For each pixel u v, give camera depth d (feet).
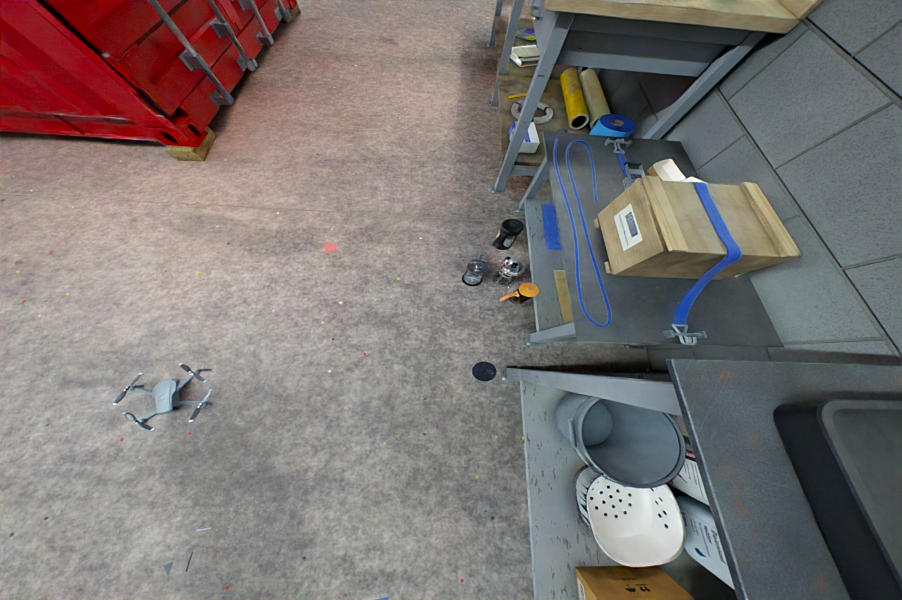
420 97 6.292
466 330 3.891
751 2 2.515
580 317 2.372
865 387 0.943
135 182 4.659
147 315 3.682
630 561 2.082
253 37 5.932
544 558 2.321
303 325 3.765
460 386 3.550
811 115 2.319
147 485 2.895
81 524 2.727
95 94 3.951
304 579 2.661
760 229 2.114
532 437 2.723
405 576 2.719
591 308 2.418
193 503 2.856
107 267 3.946
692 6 2.375
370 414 3.335
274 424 3.220
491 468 3.172
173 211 4.450
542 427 2.769
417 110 6.069
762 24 2.456
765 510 0.764
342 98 6.079
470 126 5.945
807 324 2.250
